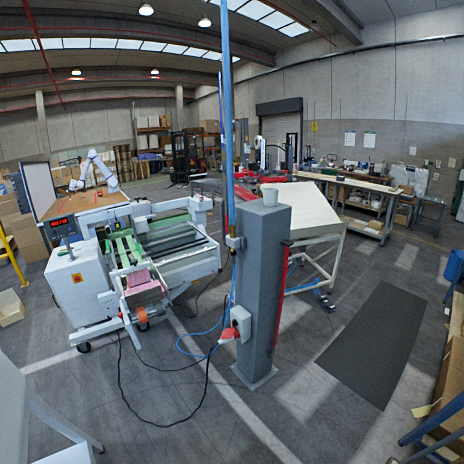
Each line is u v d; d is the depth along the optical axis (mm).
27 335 1459
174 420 998
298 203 1829
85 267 1305
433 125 4464
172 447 845
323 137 7834
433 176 4895
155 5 4191
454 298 1427
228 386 1223
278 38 6645
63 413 919
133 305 901
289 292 1849
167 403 1100
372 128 6116
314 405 1040
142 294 911
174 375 1299
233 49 6403
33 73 5908
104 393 1111
